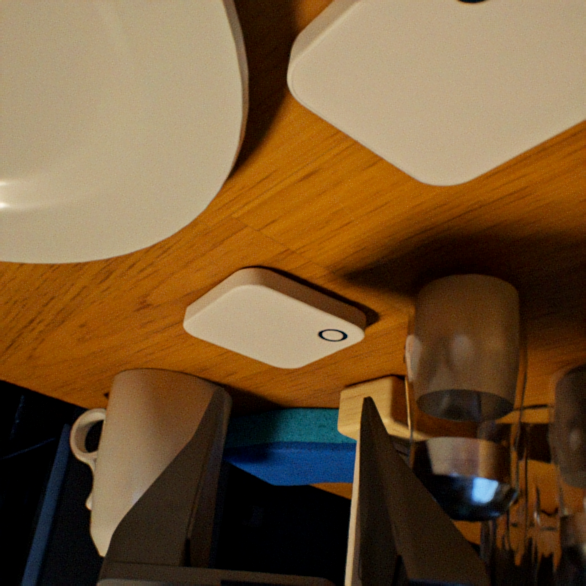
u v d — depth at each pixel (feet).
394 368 1.128
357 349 1.084
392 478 0.700
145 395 1.270
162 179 0.677
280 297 0.902
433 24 0.505
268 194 0.762
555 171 0.669
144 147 0.647
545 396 1.140
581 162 0.655
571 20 0.490
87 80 0.618
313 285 0.925
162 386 1.272
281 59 0.594
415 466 0.766
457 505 0.737
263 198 0.770
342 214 0.775
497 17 0.493
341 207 0.764
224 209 0.799
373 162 0.692
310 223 0.799
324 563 6.987
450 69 0.537
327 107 0.591
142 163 0.666
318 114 0.601
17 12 0.565
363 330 0.958
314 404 1.334
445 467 0.737
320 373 1.192
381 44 0.526
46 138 0.698
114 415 1.290
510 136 0.592
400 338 1.028
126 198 0.719
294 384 1.256
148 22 0.517
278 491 7.936
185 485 0.684
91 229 0.778
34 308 1.126
